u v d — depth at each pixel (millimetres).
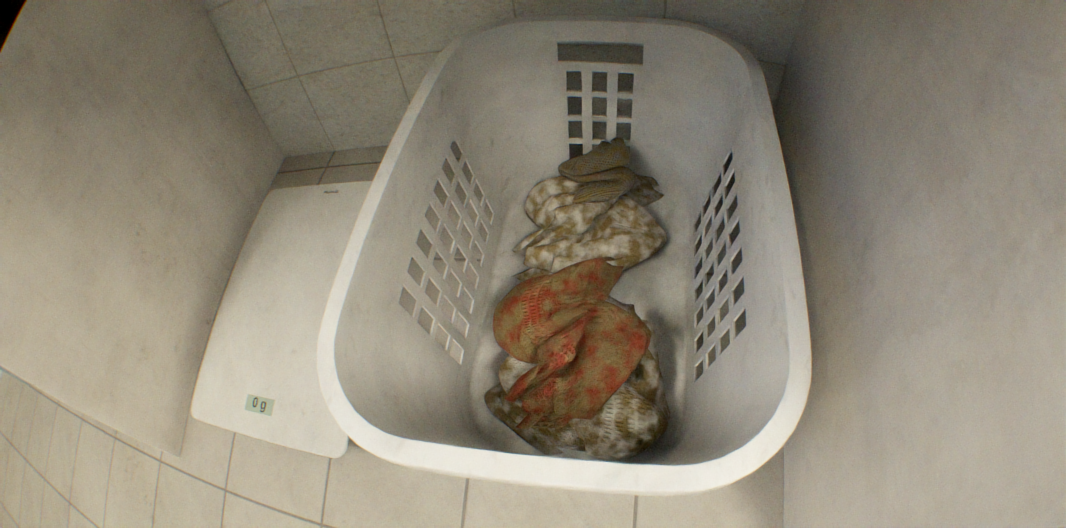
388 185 417
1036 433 169
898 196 332
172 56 409
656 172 727
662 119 650
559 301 515
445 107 512
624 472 312
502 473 310
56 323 284
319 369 337
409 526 537
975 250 234
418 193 474
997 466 197
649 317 656
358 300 382
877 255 372
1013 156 187
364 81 658
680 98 614
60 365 292
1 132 137
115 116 334
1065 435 146
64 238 287
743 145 494
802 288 371
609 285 545
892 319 344
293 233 686
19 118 160
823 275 499
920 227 301
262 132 710
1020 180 184
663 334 646
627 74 662
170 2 354
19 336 216
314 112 707
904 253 326
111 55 284
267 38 536
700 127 622
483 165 635
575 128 769
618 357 502
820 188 507
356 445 577
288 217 701
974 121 220
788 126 617
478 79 566
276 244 677
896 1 284
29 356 234
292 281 647
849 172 426
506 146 668
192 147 525
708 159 626
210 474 539
